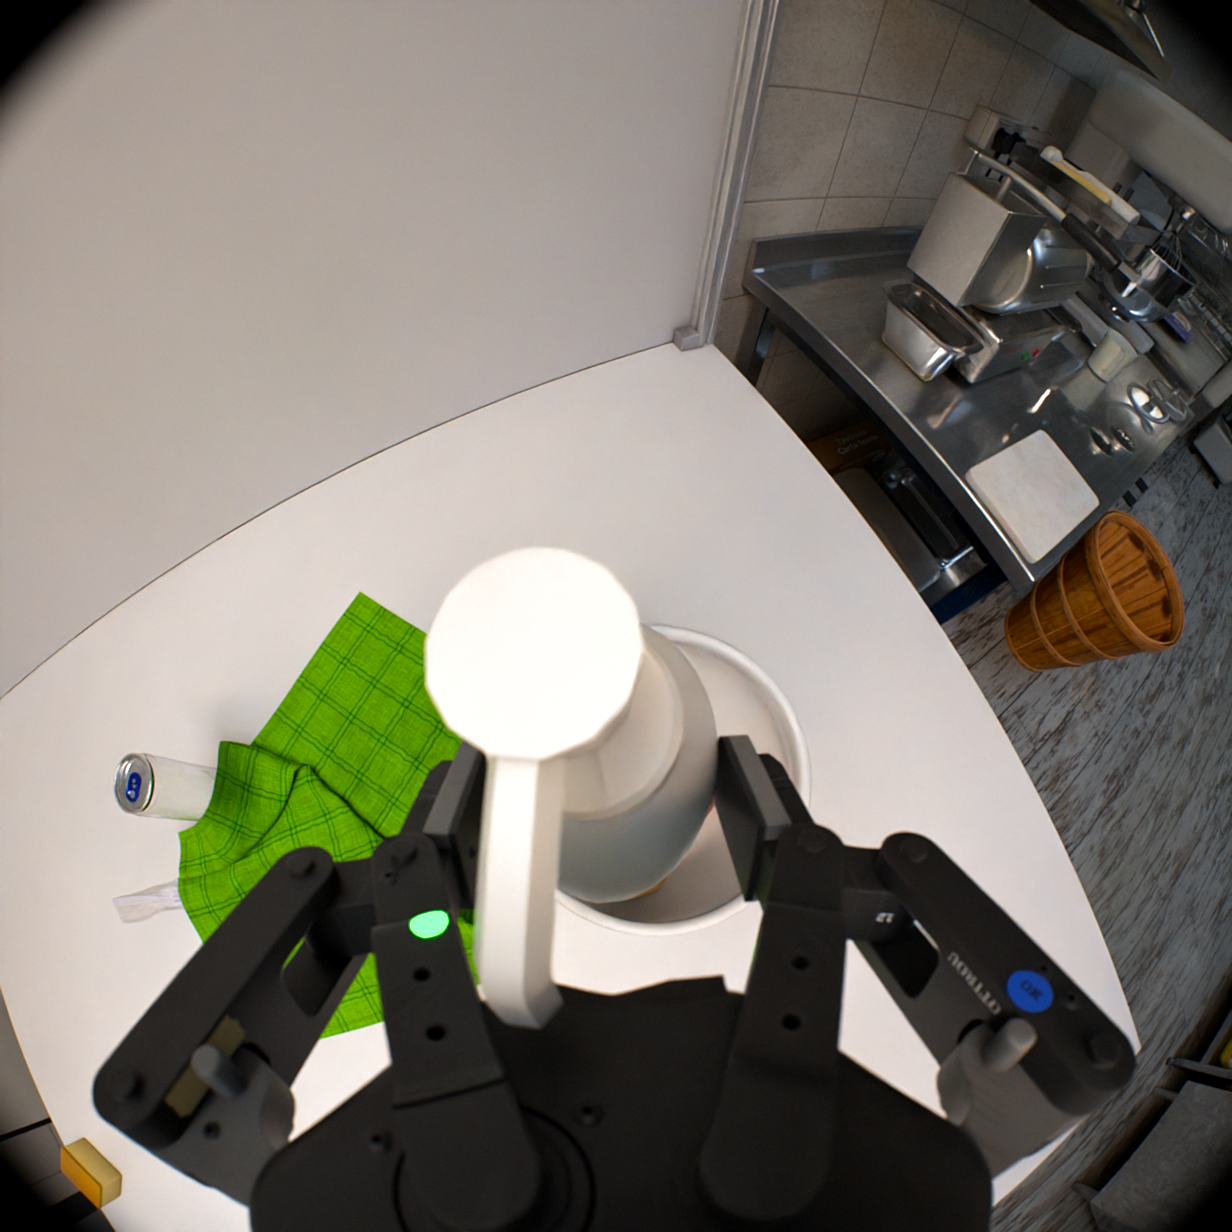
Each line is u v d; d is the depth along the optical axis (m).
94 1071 0.284
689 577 0.571
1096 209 0.409
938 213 0.467
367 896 0.075
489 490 0.602
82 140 0.135
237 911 0.061
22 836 0.385
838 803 0.487
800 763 0.346
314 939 0.071
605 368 0.687
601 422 0.648
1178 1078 0.823
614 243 0.514
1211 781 1.300
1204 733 1.379
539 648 0.052
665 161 0.433
